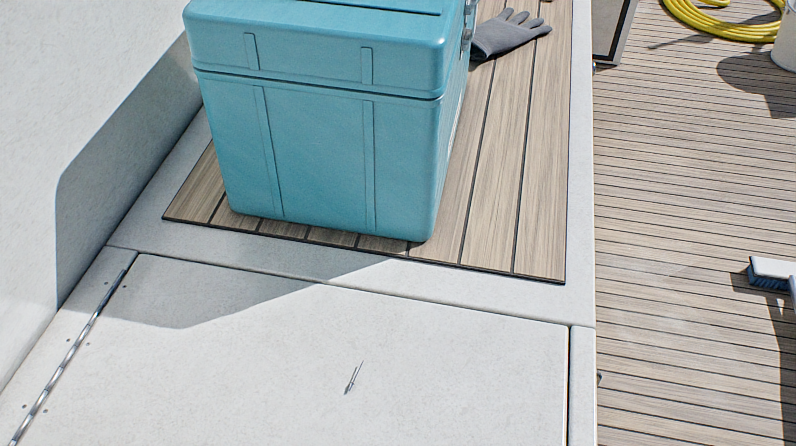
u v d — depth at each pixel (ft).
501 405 1.991
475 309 2.262
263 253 2.410
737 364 5.503
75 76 2.134
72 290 2.296
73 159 2.190
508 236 2.463
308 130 2.129
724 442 5.013
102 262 2.368
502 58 3.342
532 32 3.429
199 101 3.040
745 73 8.655
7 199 1.916
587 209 2.598
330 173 2.250
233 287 2.296
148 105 2.604
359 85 1.952
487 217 2.533
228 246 2.432
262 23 1.885
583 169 2.769
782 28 8.553
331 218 2.418
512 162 2.766
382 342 2.144
